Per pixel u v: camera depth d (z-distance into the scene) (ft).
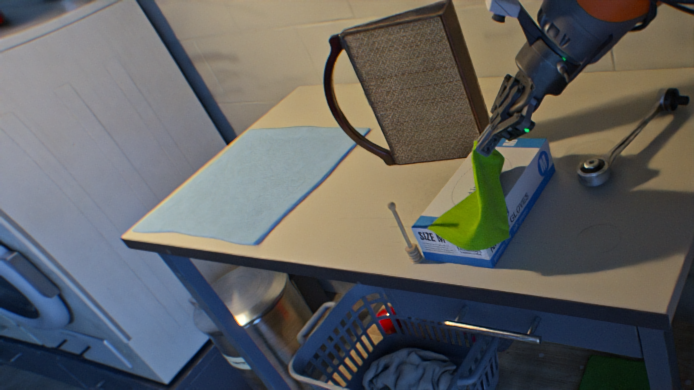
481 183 2.864
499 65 4.557
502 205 3.006
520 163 3.233
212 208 4.239
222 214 4.136
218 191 4.403
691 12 2.322
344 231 3.608
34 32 4.864
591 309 2.686
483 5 4.284
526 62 2.562
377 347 5.915
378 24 3.424
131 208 5.584
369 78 3.620
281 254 3.605
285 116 5.131
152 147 5.698
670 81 3.875
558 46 2.479
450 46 3.368
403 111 3.721
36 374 8.393
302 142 4.635
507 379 5.388
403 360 5.391
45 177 4.978
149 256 5.773
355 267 3.318
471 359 4.676
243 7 5.234
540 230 3.130
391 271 3.209
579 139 3.663
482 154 2.858
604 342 2.992
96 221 5.329
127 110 5.469
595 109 3.870
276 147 4.694
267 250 3.678
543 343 5.580
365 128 4.514
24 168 4.861
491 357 5.102
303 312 6.148
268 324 5.749
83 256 5.269
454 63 3.437
